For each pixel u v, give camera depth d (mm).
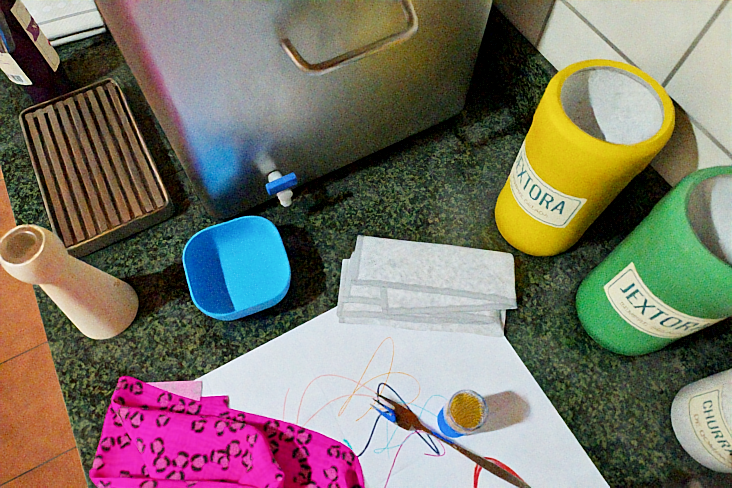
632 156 377
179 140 426
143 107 642
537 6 545
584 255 546
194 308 520
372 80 481
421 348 499
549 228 488
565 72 407
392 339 503
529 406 474
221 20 349
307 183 589
